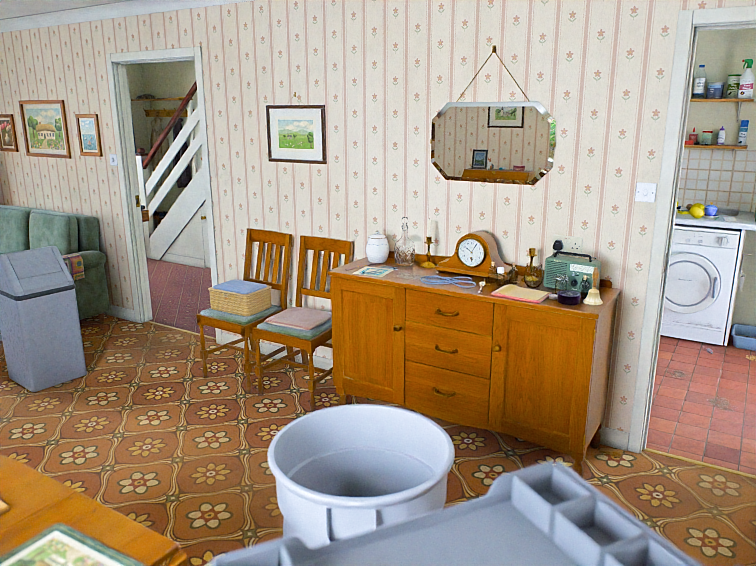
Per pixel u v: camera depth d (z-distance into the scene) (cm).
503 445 320.8
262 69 382.1
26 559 133.2
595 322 263.5
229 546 247.4
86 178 500.5
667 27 263.8
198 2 395.4
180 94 755.7
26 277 369.5
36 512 150.0
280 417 350.9
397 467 211.2
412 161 342.6
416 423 204.5
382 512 163.3
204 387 388.9
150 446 321.0
